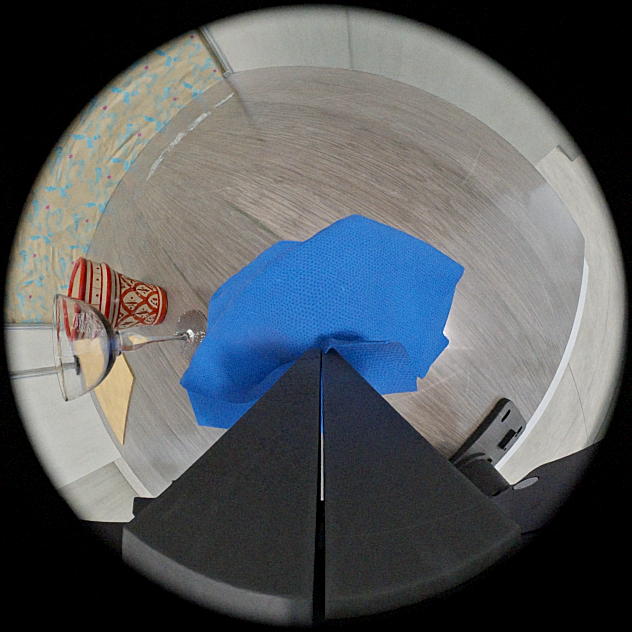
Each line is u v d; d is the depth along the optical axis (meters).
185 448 0.178
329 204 0.151
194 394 0.171
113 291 0.100
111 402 0.219
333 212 0.150
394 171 0.141
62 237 0.168
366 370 0.099
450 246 0.132
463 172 0.126
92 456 0.531
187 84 0.166
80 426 0.443
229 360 0.153
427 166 0.134
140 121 0.168
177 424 0.179
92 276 0.078
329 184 0.151
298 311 0.105
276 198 0.160
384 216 0.143
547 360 0.104
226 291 0.137
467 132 0.120
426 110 0.130
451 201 0.131
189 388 0.144
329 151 0.152
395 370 0.093
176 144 0.205
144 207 0.206
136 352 0.195
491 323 0.124
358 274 0.112
